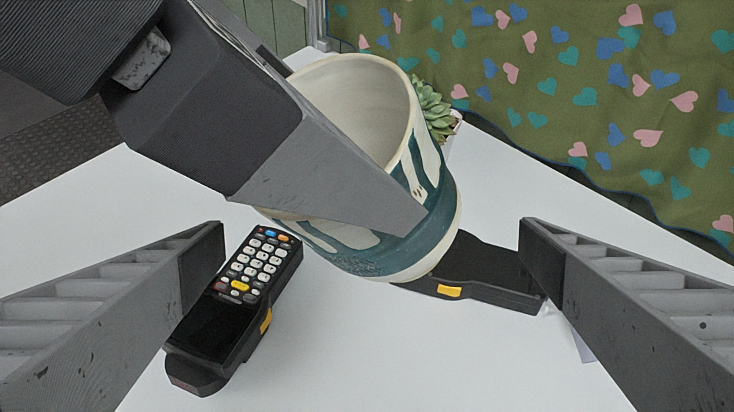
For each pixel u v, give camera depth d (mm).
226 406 533
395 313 610
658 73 620
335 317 603
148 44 91
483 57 785
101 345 104
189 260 152
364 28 897
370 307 614
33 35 79
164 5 87
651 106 649
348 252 231
